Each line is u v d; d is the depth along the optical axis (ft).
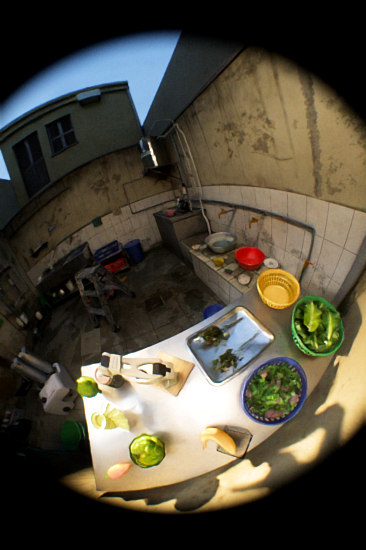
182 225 6.871
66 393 2.001
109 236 9.025
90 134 6.362
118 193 7.815
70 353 4.254
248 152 2.567
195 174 5.851
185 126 3.707
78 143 6.379
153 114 5.383
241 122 1.836
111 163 6.392
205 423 0.716
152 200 9.041
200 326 1.906
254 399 0.669
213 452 0.388
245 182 3.576
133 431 0.679
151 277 7.719
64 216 6.704
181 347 1.700
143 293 6.789
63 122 4.047
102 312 4.906
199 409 0.893
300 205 2.135
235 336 1.594
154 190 8.708
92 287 8.659
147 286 7.160
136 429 0.707
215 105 1.845
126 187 7.823
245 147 2.506
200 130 3.330
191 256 6.330
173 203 9.737
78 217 7.306
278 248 3.695
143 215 9.344
